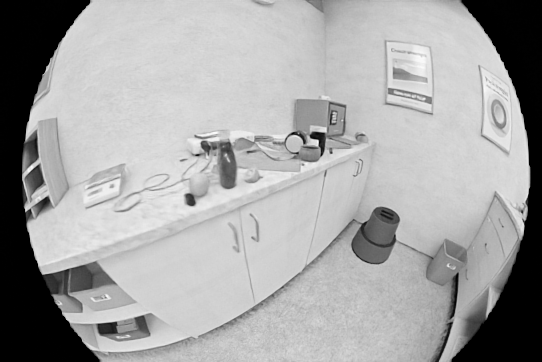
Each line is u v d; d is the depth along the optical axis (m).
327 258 1.194
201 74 0.724
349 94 1.332
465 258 0.476
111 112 0.447
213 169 0.552
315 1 0.936
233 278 0.522
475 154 0.517
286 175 0.524
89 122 0.357
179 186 0.422
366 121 1.296
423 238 1.032
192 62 0.656
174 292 0.348
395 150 1.155
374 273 0.982
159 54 0.507
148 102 0.584
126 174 0.493
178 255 0.338
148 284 0.279
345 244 1.326
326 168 0.673
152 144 0.678
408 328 0.432
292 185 0.574
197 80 0.724
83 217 0.205
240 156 0.697
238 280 0.547
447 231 0.811
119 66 0.374
